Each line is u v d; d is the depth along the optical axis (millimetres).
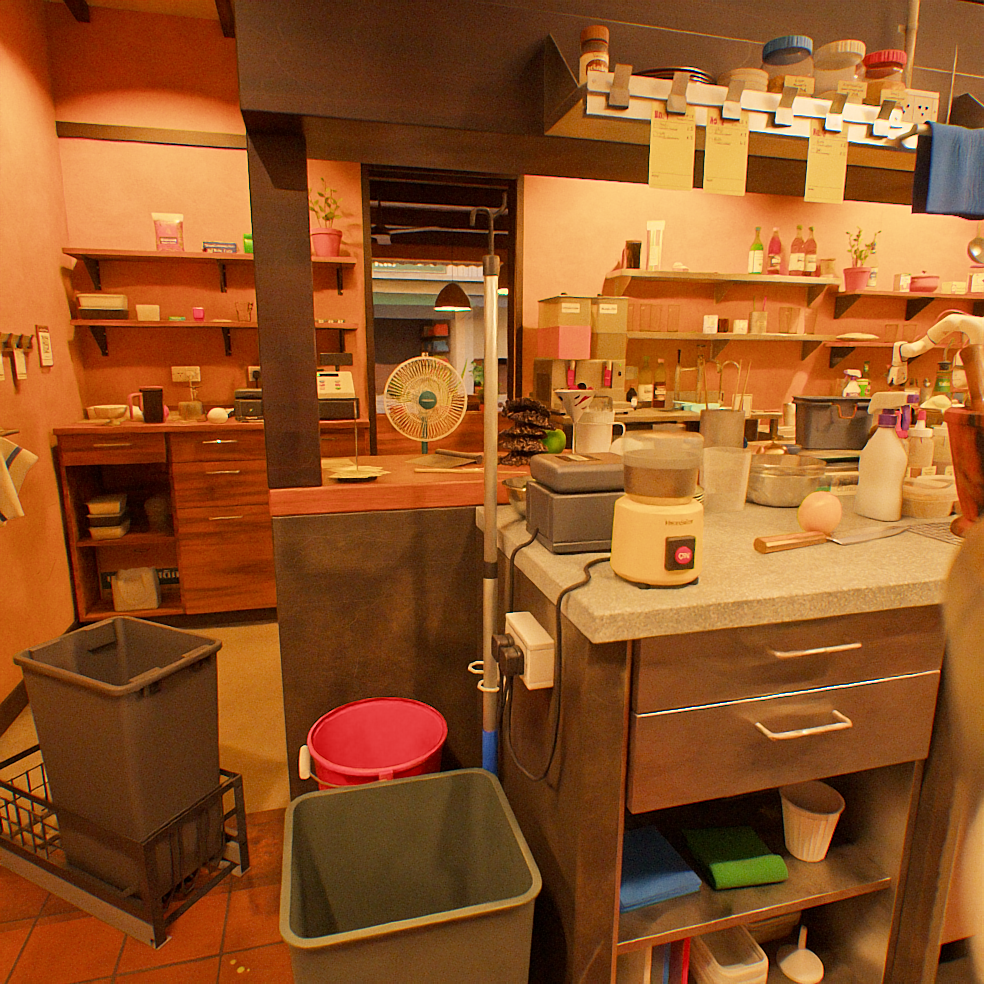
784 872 1105
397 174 3489
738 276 3721
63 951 1371
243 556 2997
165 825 1413
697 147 1231
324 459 1635
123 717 1298
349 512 1315
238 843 1603
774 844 1205
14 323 2432
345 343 3443
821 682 958
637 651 876
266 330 1209
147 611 2968
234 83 3090
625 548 889
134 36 2955
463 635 1426
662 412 3554
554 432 1657
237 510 2952
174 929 1429
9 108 2465
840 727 936
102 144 3004
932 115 1319
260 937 1411
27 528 2459
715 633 893
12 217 2454
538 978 1103
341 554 1325
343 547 1323
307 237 1197
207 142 3096
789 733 917
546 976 1059
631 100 1003
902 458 1229
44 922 1442
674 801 931
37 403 2605
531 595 1037
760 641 915
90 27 2907
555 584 928
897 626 975
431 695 1434
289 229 1186
